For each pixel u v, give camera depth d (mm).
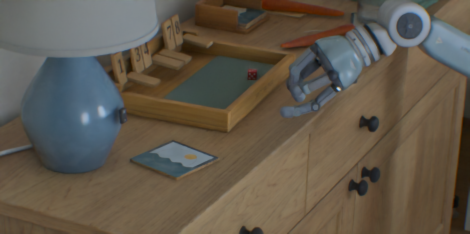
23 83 2006
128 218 1662
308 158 2063
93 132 1739
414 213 2798
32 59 2016
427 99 2670
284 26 2427
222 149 1879
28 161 1818
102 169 1801
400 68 2436
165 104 1961
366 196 2408
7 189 1730
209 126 1944
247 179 1801
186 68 2172
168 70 2160
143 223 1651
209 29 2395
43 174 1779
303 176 2056
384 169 2505
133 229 1634
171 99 2033
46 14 1614
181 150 1858
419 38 1812
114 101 1764
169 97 2040
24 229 1719
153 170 1800
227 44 2219
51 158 1768
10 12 1634
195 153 1850
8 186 1739
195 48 2247
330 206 2218
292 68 1816
